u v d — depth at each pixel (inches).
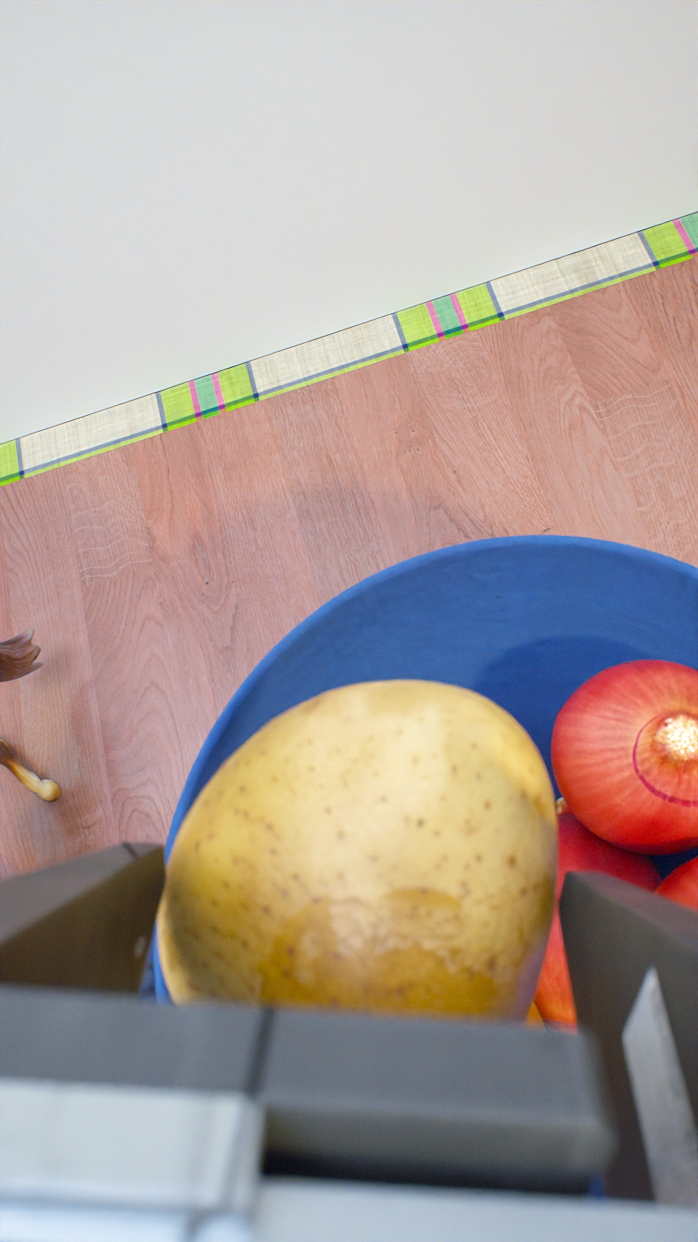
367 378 22.94
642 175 21.56
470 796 6.25
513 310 22.99
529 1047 2.64
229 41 16.46
